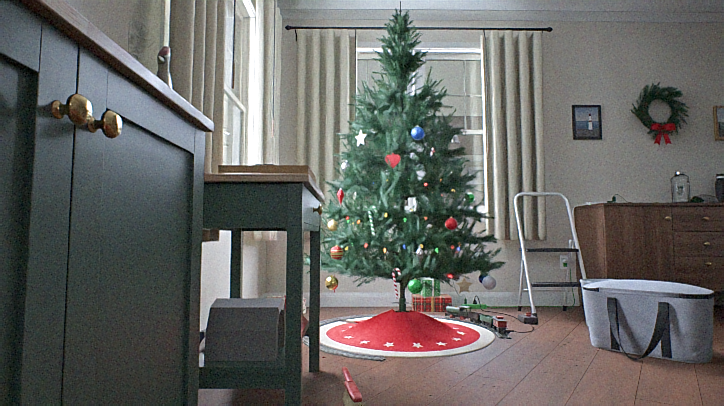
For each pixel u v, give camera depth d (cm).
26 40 42.9
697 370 177.5
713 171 358.2
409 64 257.9
